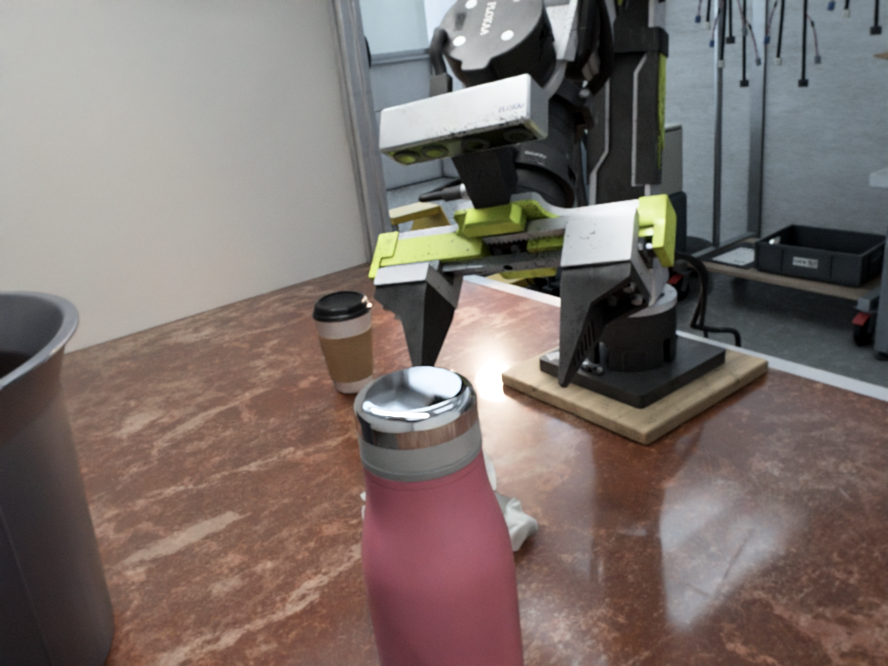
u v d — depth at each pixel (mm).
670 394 715
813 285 2606
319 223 1269
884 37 2636
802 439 639
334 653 469
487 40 388
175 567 570
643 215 382
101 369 990
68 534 438
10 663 395
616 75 671
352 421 768
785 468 602
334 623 495
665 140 2933
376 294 444
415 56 6061
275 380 890
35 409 402
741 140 3234
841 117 2854
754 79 3085
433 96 393
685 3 3240
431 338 429
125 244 1082
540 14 382
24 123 965
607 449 662
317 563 557
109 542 610
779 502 561
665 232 374
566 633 463
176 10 1048
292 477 677
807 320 2712
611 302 387
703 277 791
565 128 441
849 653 421
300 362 935
